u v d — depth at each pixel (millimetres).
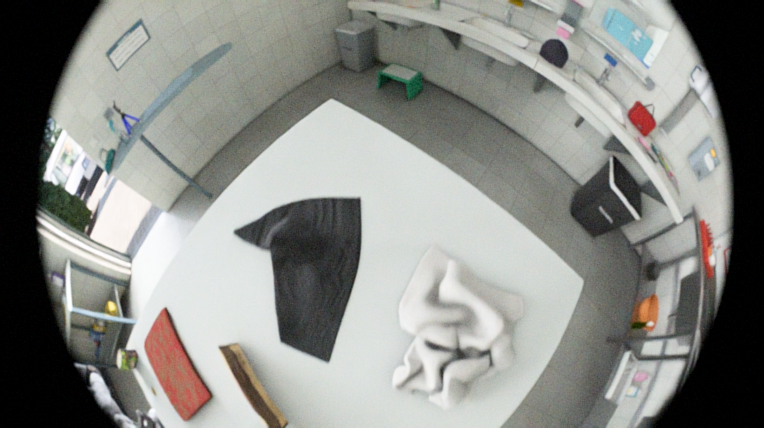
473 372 224
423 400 249
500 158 1493
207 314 301
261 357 277
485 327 272
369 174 429
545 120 1309
